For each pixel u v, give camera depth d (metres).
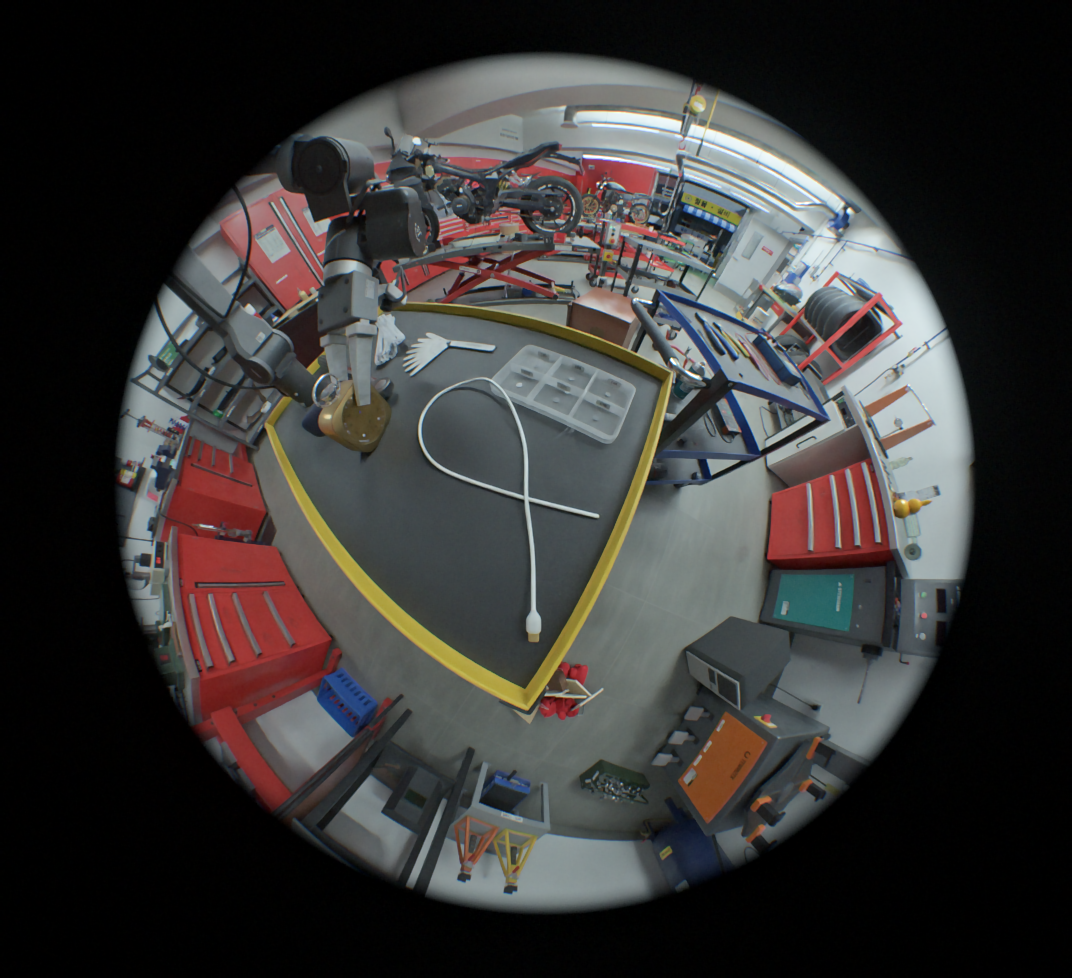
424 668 0.738
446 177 0.521
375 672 0.684
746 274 2.155
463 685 0.724
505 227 2.211
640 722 0.642
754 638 0.557
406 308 0.338
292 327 0.355
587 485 0.200
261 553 0.647
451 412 0.227
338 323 0.112
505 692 0.122
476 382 0.244
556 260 2.514
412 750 0.505
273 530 0.883
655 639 0.827
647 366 0.255
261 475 1.046
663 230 2.411
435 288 2.104
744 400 1.461
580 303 1.057
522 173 1.620
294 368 0.175
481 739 0.599
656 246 0.877
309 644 0.527
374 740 0.481
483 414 0.226
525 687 0.134
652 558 0.978
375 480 0.195
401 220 0.075
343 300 0.100
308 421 0.176
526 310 1.740
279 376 0.154
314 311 0.354
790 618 0.588
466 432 0.217
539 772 0.516
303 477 0.192
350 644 0.722
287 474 0.176
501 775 0.493
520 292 1.778
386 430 0.218
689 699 0.670
